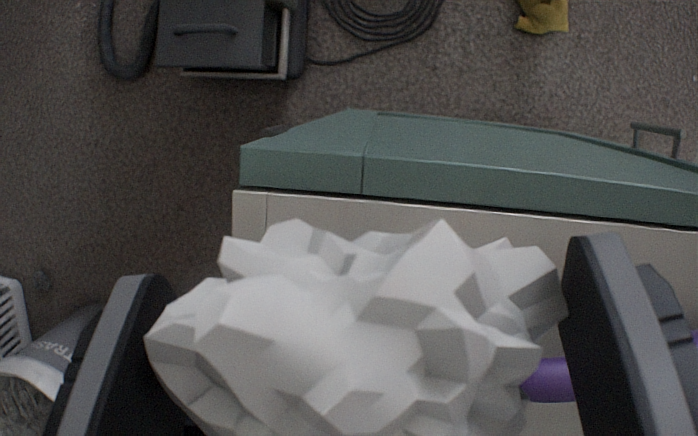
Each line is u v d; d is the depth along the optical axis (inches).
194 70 36.45
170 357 2.60
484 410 2.59
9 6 37.70
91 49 38.87
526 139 23.48
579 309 2.69
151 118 40.34
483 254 2.72
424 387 2.35
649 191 8.36
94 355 2.50
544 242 8.62
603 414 2.26
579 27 36.98
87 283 44.62
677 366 2.07
